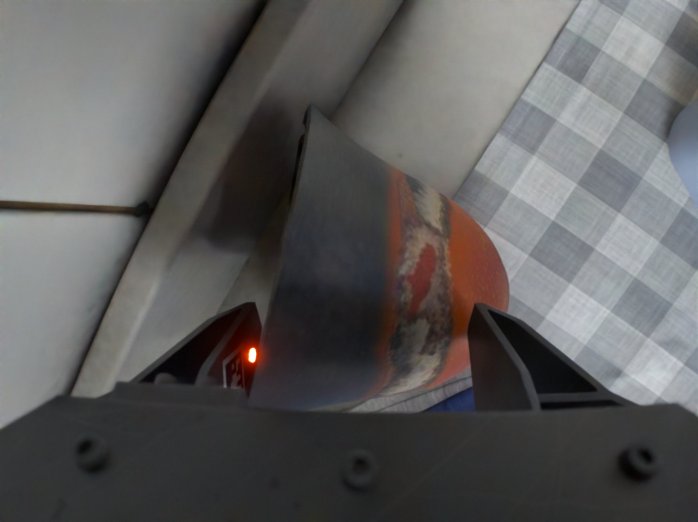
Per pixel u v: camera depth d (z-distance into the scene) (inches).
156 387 2.43
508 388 3.50
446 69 7.62
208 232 6.26
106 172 4.71
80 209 4.75
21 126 3.34
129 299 5.91
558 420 2.01
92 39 3.47
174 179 5.56
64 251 4.78
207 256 6.76
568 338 7.62
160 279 5.80
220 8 4.71
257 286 8.86
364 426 2.05
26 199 3.85
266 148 6.32
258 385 4.01
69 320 5.65
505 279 5.72
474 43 7.46
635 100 6.92
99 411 2.14
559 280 7.55
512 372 3.41
